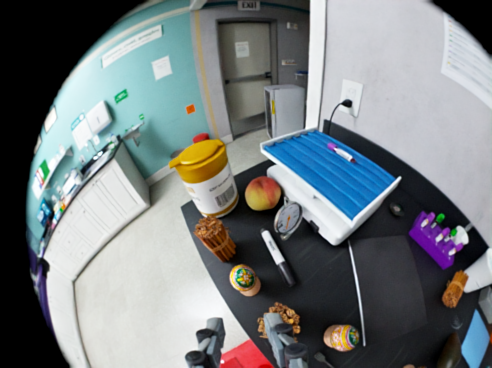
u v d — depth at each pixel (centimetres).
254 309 27.1
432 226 32.2
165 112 140.3
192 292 109.3
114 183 103.3
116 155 95.7
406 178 42.4
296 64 191.7
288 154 35.3
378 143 45.5
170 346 79.6
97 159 96.2
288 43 157.7
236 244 35.0
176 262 123.5
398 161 41.8
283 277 29.9
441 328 20.2
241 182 46.7
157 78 98.8
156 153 168.0
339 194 28.0
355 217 23.3
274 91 161.9
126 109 95.4
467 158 21.8
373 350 21.2
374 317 24.4
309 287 29.6
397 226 37.4
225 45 124.9
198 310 101.4
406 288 26.9
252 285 24.4
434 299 25.0
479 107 10.4
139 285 105.8
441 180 32.6
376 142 45.9
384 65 25.8
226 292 28.8
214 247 27.1
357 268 30.5
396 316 23.8
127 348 64.3
